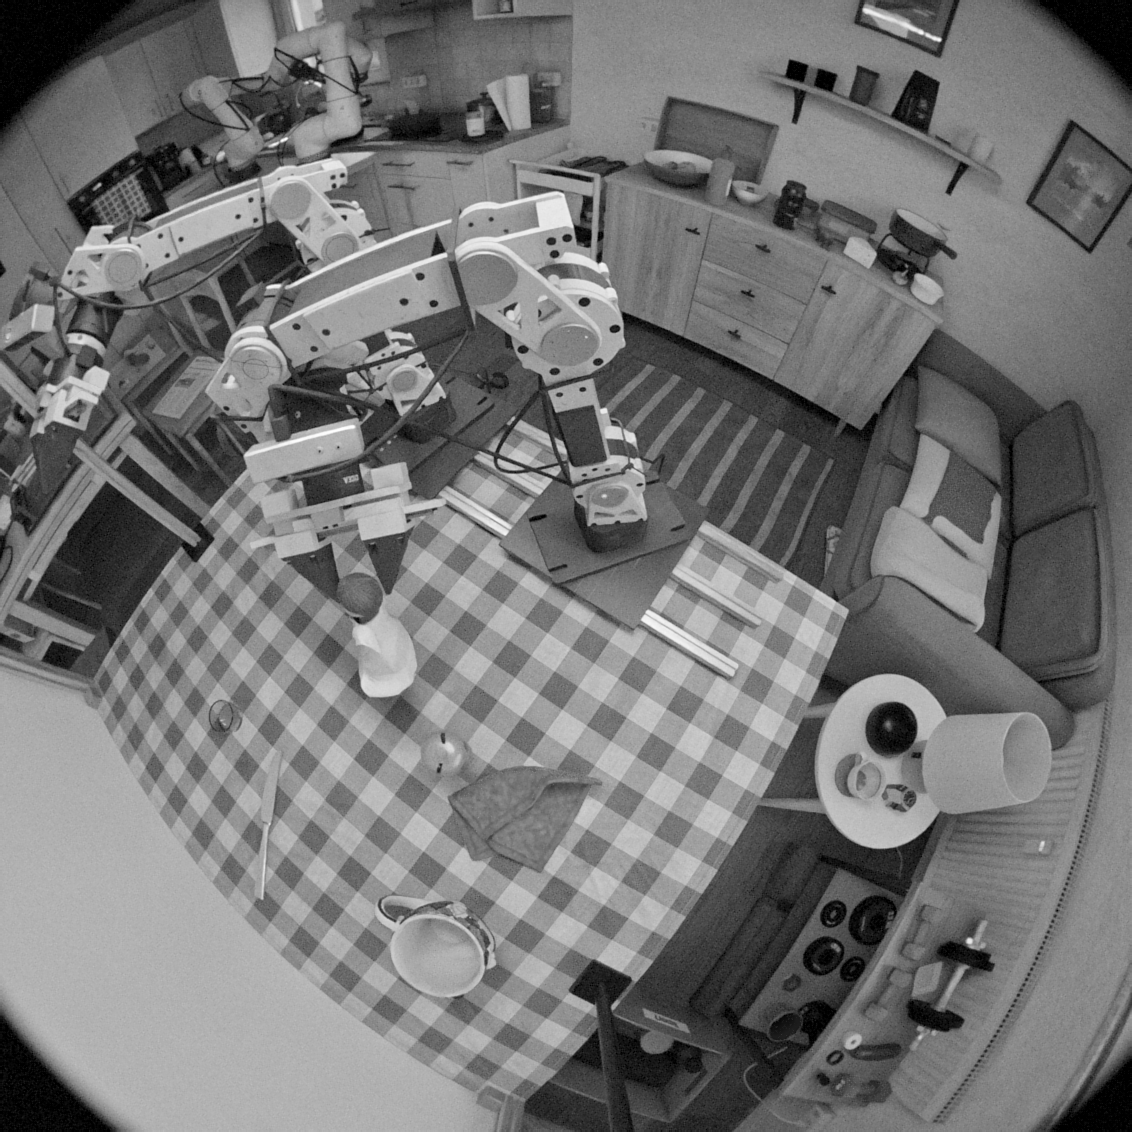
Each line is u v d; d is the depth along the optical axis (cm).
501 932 47.5
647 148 145.8
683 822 54.0
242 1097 16.4
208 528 68.7
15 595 73.0
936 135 73.6
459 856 51.4
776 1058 89.9
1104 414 107.2
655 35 95.6
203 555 66.6
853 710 91.6
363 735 57.0
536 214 26.4
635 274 168.8
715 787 55.8
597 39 104.7
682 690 60.9
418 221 176.1
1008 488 128.9
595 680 61.2
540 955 46.4
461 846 52.0
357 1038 36.0
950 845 101.0
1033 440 117.2
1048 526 99.7
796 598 66.5
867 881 103.7
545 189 169.6
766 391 194.8
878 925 94.0
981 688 84.8
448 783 55.2
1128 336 78.3
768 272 136.4
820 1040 60.3
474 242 23.1
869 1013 59.5
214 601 63.4
